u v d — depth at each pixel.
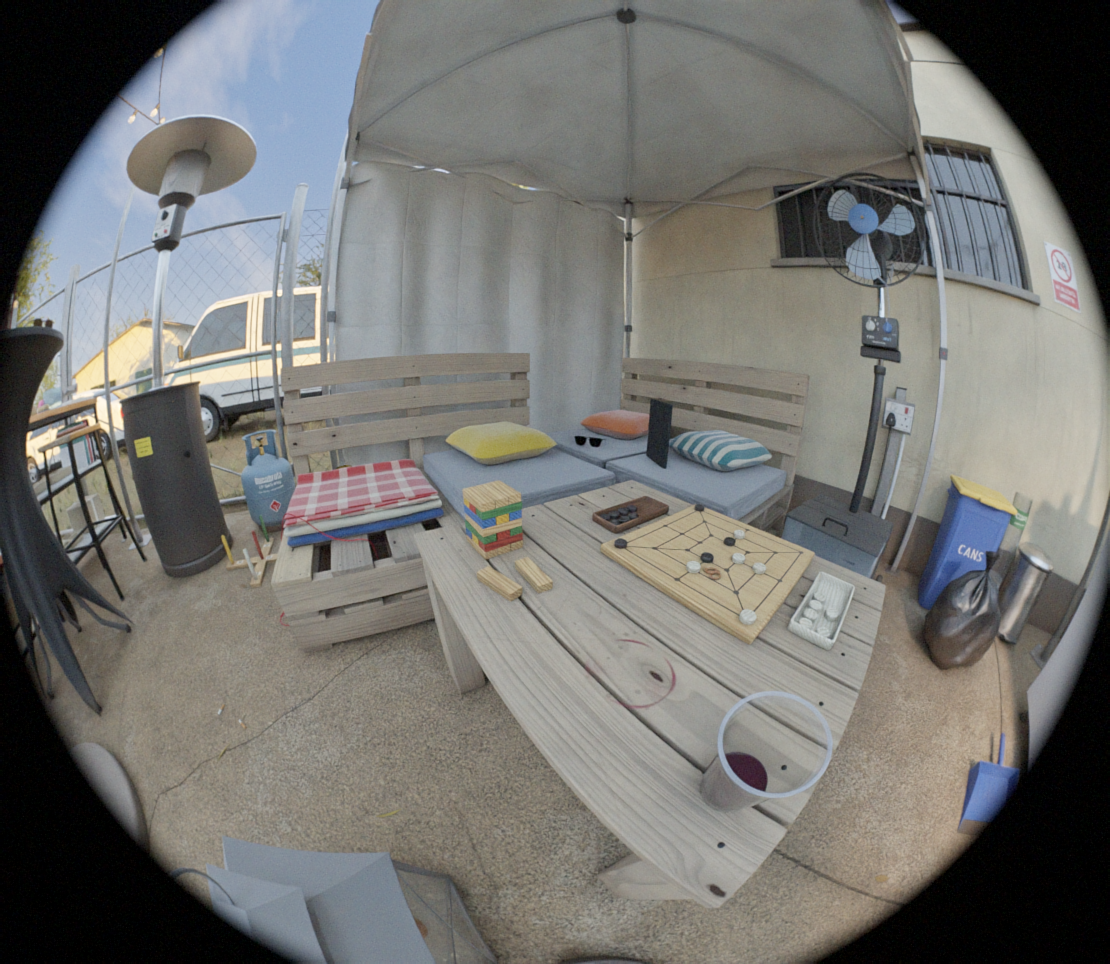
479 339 1.673
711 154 1.221
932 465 0.811
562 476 1.195
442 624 0.593
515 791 0.428
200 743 0.241
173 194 0.383
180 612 0.589
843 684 0.230
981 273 0.374
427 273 1.447
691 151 1.267
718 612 0.377
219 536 0.978
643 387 2.003
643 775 0.191
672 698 0.273
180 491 0.762
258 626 0.706
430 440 1.727
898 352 0.680
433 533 0.606
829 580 0.408
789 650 0.305
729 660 0.312
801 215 1.141
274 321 1.311
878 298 0.702
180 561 0.749
